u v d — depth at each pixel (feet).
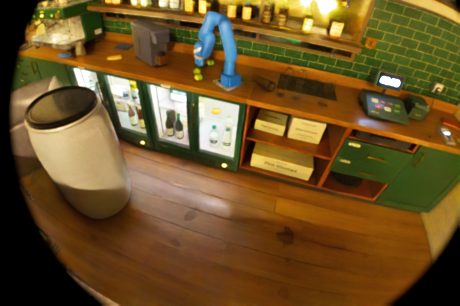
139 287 3.813
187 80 5.157
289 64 6.061
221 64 6.223
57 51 5.918
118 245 4.433
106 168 4.143
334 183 6.258
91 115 3.540
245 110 5.221
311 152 5.509
